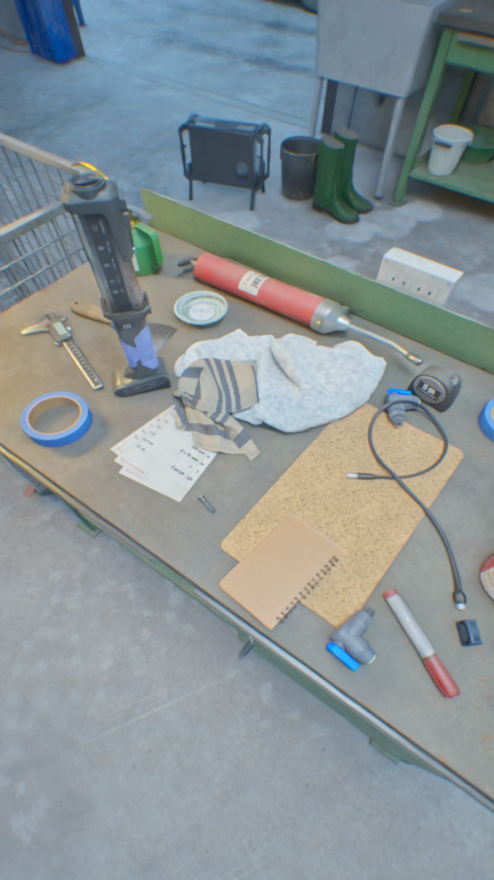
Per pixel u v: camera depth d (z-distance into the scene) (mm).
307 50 3919
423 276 715
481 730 488
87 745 1169
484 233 2432
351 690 508
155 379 711
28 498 1553
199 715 1207
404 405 706
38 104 3284
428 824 1088
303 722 1200
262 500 633
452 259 2304
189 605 1362
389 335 817
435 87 2070
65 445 684
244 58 3806
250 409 694
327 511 625
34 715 1204
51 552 1449
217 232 891
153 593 1381
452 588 570
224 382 704
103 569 1420
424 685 511
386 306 787
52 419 710
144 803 1106
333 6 2031
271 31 4182
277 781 1131
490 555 594
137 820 1088
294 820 1090
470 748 479
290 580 564
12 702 1221
